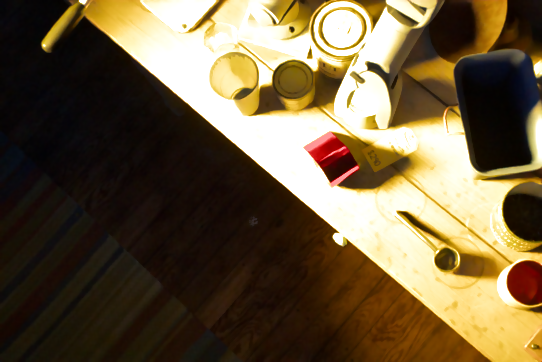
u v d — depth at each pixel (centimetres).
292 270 217.5
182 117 230.9
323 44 135.6
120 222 225.5
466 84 138.7
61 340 219.0
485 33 141.4
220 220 222.7
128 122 232.2
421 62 145.7
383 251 138.5
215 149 227.6
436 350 208.8
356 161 142.7
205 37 151.2
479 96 142.7
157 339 216.4
